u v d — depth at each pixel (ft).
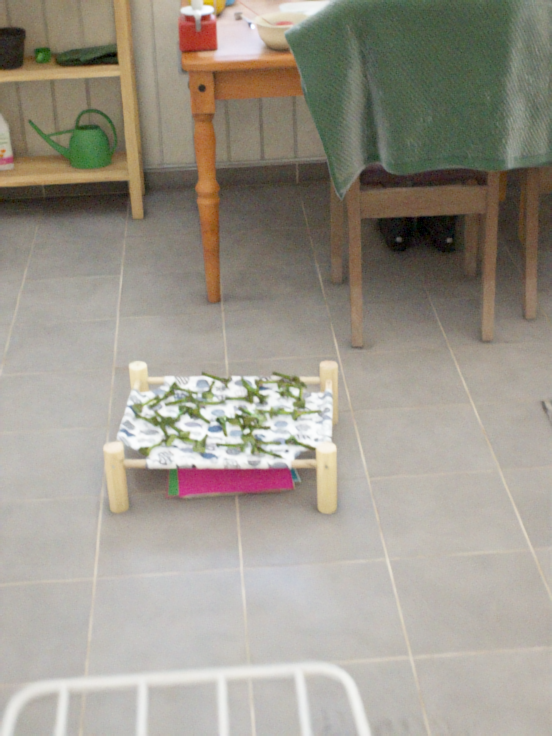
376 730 7.299
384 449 9.918
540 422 10.191
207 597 8.402
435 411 10.397
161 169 14.968
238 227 13.990
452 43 10.026
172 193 14.978
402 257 13.129
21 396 10.849
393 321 11.853
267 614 8.230
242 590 8.461
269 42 11.247
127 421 9.604
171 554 8.827
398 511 9.184
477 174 10.981
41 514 9.303
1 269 13.209
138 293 12.581
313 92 10.070
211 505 9.330
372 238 13.593
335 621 8.147
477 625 8.066
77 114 14.616
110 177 14.062
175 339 11.682
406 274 12.759
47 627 8.191
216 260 12.119
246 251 13.403
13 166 14.388
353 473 9.637
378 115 10.354
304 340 11.578
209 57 11.212
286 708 7.478
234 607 8.303
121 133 14.750
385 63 10.049
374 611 8.220
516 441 9.955
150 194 14.974
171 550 8.867
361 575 8.551
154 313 12.174
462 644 7.915
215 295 12.287
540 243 13.324
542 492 9.332
